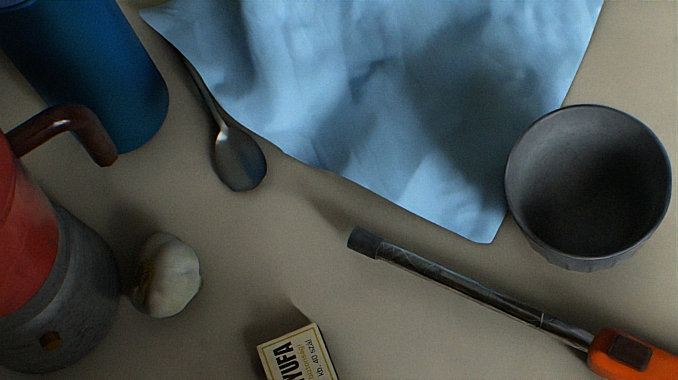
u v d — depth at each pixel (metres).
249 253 0.706
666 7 0.734
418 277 0.696
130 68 0.662
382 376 0.682
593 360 0.651
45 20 0.575
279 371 0.670
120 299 0.703
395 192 0.700
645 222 0.649
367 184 0.700
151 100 0.700
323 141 0.716
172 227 0.713
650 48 0.727
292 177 0.717
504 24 0.730
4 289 0.582
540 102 0.713
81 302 0.657
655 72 0.722
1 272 0.566
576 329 0.661
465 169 0.699
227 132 0.719
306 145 0.719
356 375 0.683
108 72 0.644
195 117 0.731
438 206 0.698
